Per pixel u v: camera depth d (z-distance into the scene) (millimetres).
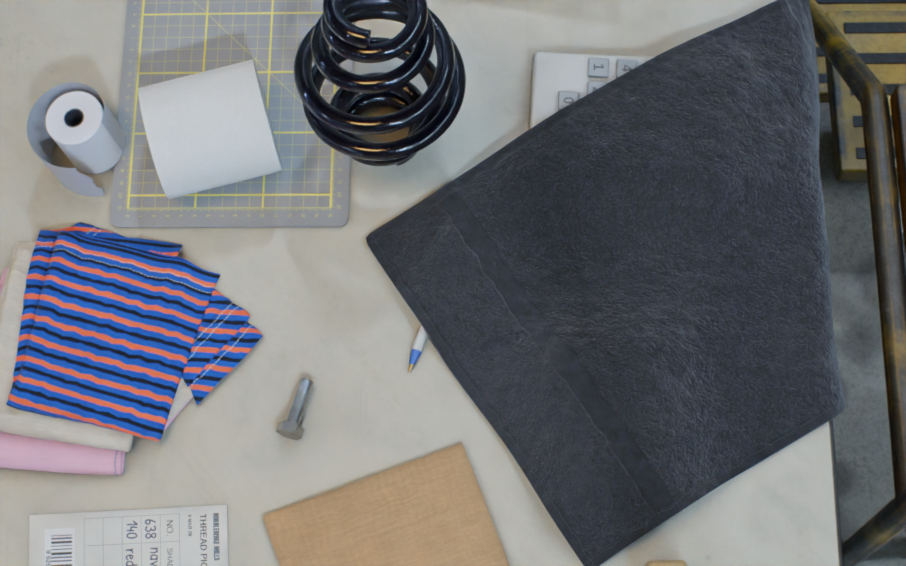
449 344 1237
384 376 1237
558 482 1193
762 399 1222
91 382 1213
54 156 1295
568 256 1257
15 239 1275
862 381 2175
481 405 1225
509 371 1228
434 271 1248
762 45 1299
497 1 1327
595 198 1257
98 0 1334
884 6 2055
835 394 1225
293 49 1314
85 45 1323
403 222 1268
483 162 1273
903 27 1765
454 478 1209
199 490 1214
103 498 1214
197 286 1252
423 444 1221
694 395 1215
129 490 1215
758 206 1261
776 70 1292
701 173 1254
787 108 1283
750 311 1242
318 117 1182
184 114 1208
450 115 1206
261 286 1260
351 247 1268
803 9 1320
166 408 1219
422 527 1199
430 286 1245
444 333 1238
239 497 1212
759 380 1226
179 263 1252
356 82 1148
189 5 1328
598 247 1258
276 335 1248
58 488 1216
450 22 1322
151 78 1309
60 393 1206
